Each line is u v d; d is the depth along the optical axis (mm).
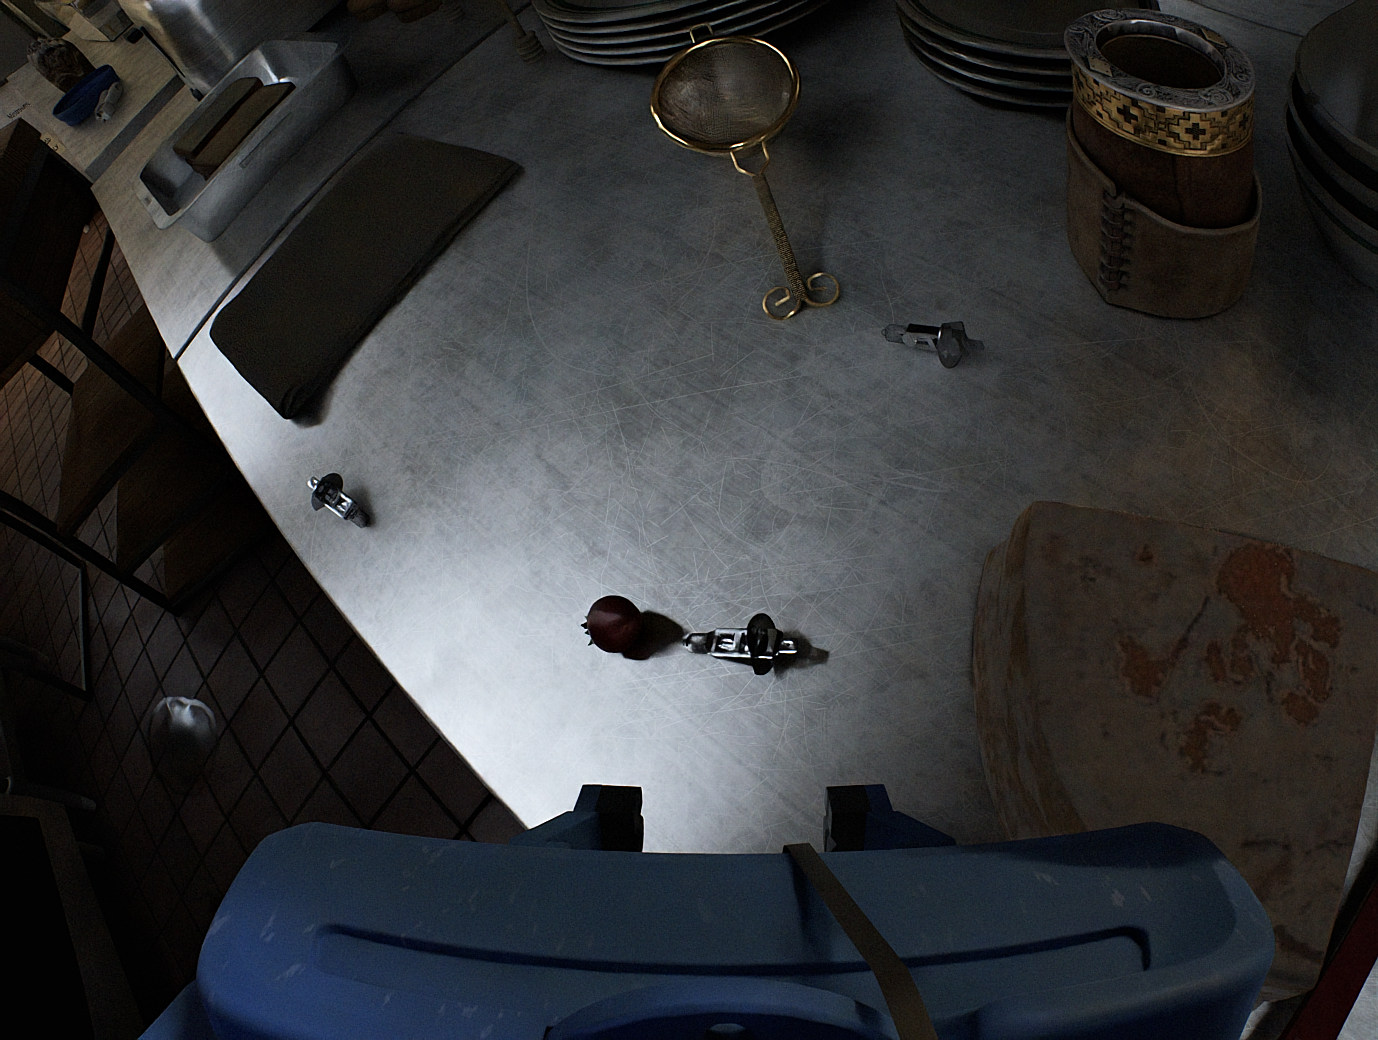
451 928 132
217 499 1780
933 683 329
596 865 156
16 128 1112
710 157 490
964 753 315
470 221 534
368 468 467
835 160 460
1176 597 238
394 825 1376
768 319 425
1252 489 317
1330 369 323
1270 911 187
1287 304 343
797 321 419
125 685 1760
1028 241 401
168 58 827
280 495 484
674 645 368
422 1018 106
